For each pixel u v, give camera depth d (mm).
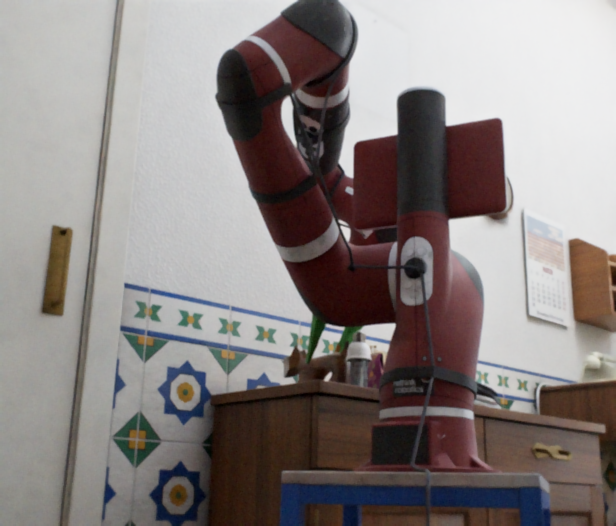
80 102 1577
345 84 1270
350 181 1503
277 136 1142
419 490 978
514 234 2560
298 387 1429
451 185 1259
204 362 1647
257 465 1488
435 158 1238
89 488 1421
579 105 3054
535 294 2553
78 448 1421
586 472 1951
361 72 2191
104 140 1595
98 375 1475
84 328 1486
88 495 1417
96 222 1547
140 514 1483
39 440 1390
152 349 1569
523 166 2681
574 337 2689
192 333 1640
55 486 1393
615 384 2264
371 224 1303
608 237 3002
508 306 2456
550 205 2753
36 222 1465
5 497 1332
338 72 1208
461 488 965
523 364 2450
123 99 1632
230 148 1816
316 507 1351
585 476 1945
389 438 1104
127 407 1508
